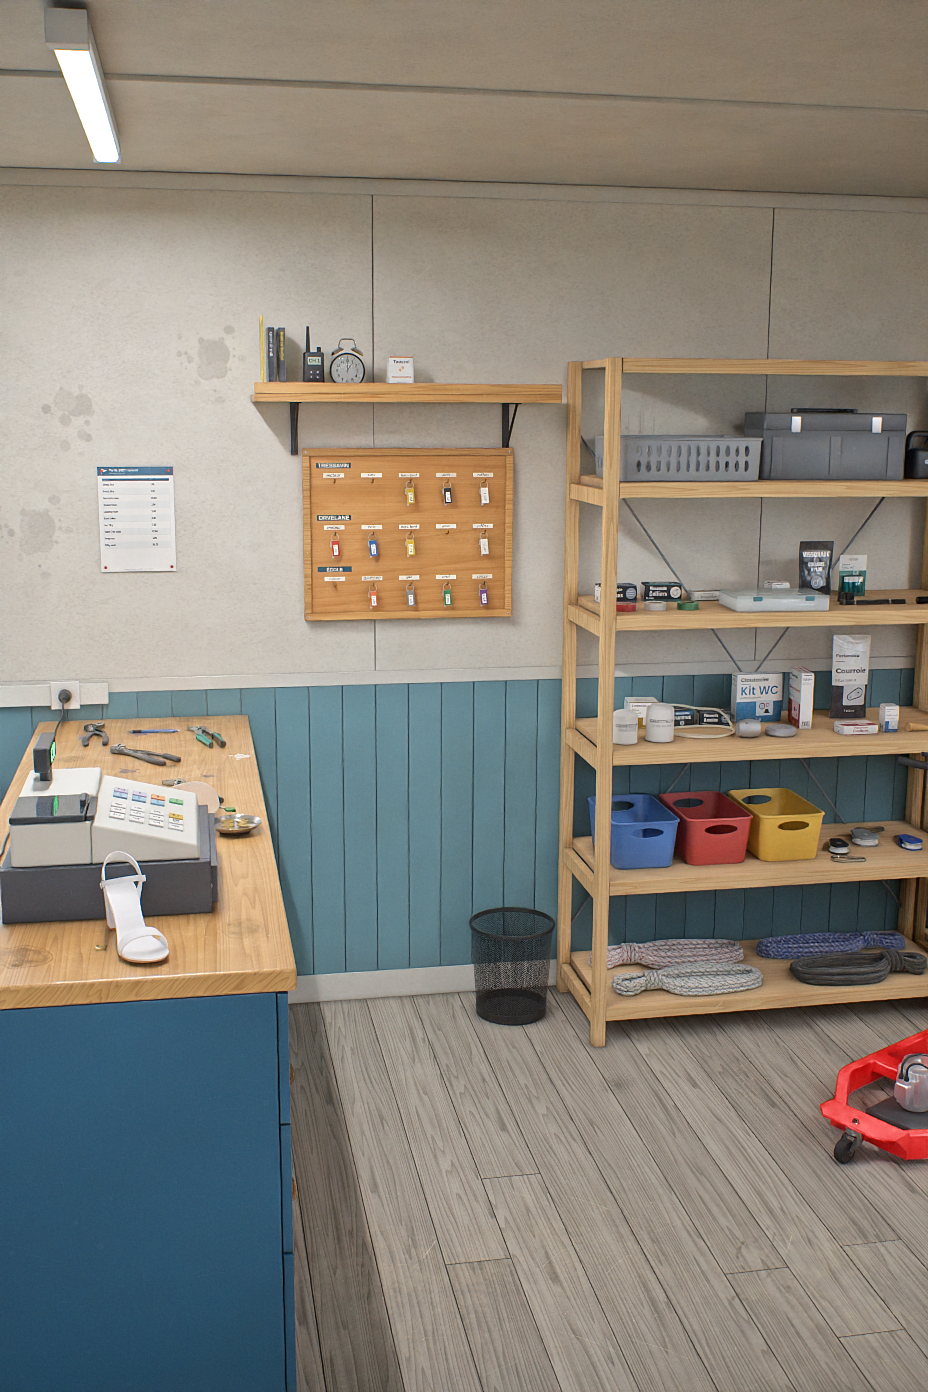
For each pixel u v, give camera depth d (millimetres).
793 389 4433
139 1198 2412
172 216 4011
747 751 4124
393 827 4464
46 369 4028
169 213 4008
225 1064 2394
